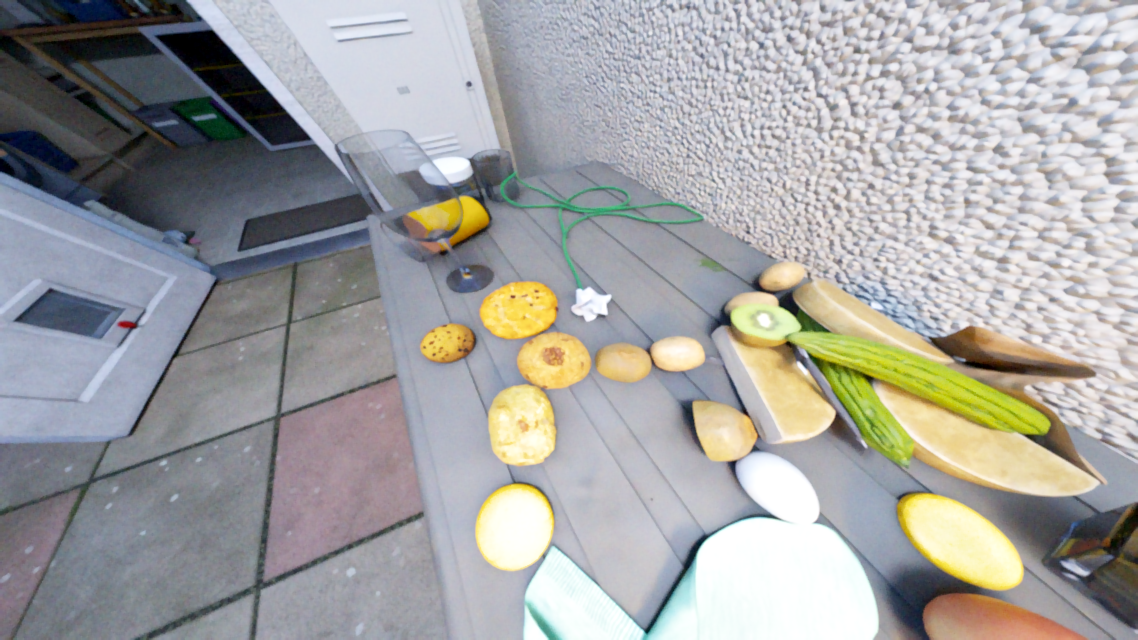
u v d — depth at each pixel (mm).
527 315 339
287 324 1044
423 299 380
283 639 519
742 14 310
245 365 929
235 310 1106
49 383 707
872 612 173
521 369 288
